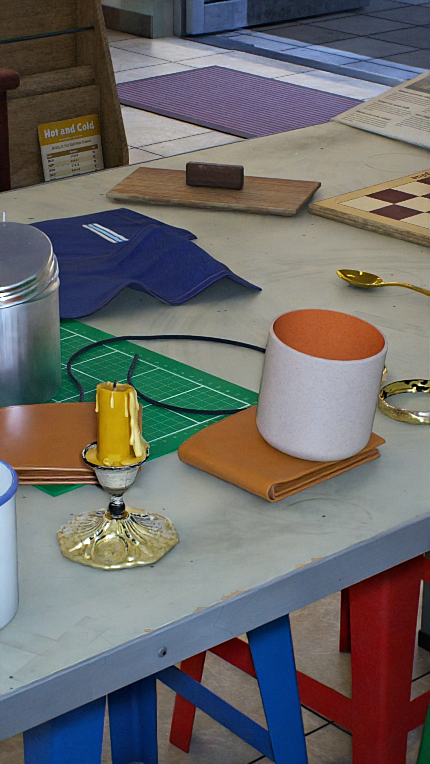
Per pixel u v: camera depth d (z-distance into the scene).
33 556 1.090
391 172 1.909
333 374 1.147
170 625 1.012
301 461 1.185
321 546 1.104
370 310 1.504
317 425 1.165
